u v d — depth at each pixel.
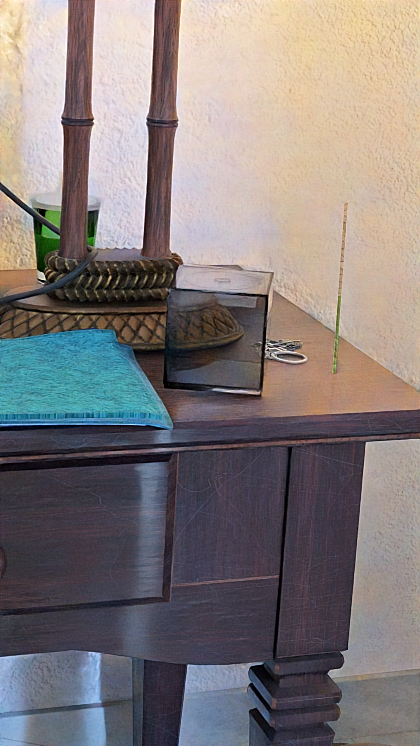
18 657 1.829
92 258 1.411
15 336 1.399
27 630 1.308
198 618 1.353
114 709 1.871
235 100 1.725
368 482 1.904
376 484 1.908
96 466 1.268
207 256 1.764
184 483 1.314
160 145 1.416
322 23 1.730
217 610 1.356
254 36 1.711
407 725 2.003
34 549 1.272
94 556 1.289
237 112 1.729
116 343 1.381
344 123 1.770
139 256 1.443
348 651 1.961
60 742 1.861
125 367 1.328
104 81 1.676
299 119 1.752
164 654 1.353
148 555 1.304
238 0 1.695
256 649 1.378
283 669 1.386
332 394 1.331
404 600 1.965
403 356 1.872
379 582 1.947
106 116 1.687
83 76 1.382
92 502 1.276
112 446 1.230
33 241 1.700
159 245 1.440
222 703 1.913
